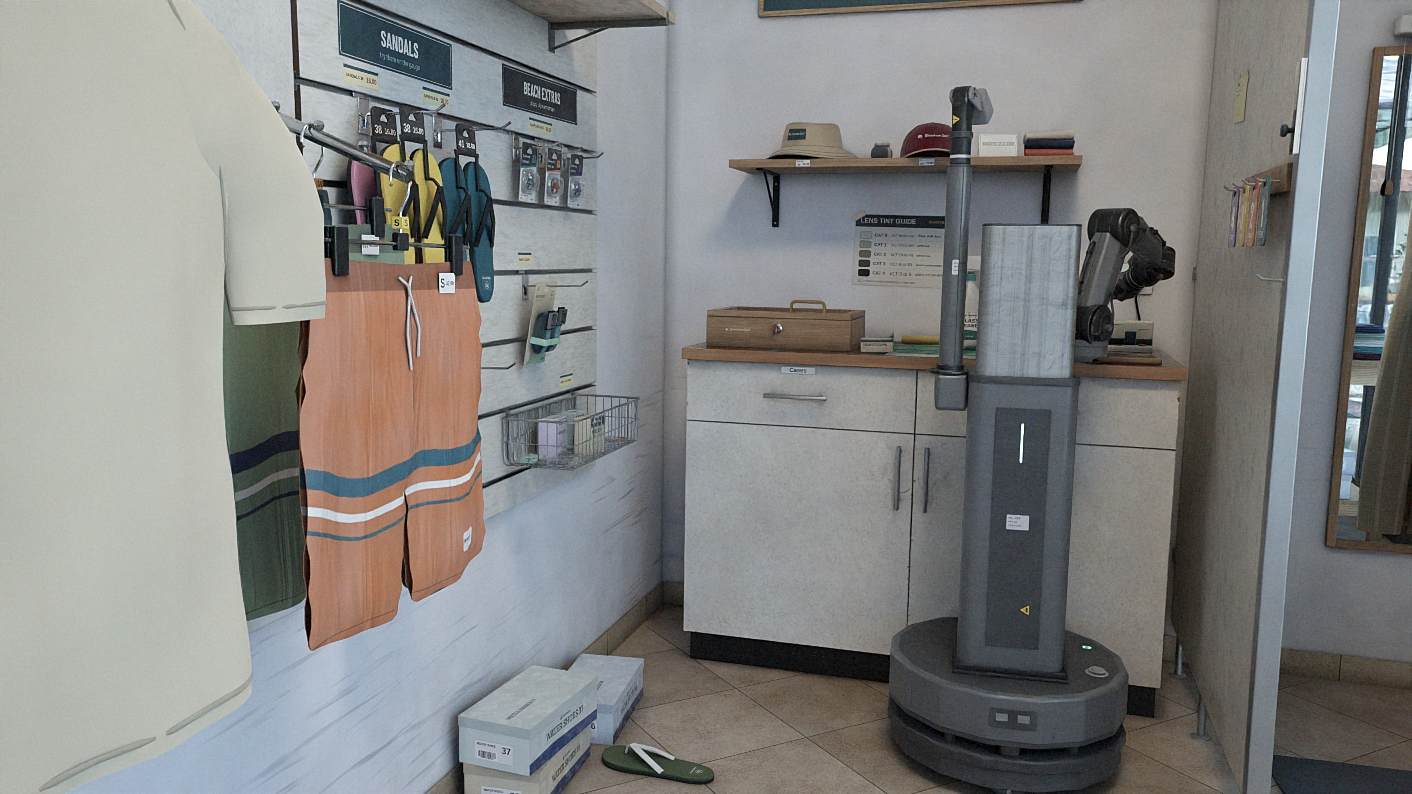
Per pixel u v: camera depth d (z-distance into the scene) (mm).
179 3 888
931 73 3160
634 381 3228
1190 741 2644
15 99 751
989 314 2308
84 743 846
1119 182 3054
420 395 1375
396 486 1324
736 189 3362
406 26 1940
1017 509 2330
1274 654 2016
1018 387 2300
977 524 2353
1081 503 2699
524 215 2427
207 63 915
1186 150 2998
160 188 866
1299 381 1950
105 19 817
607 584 3099
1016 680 2360
